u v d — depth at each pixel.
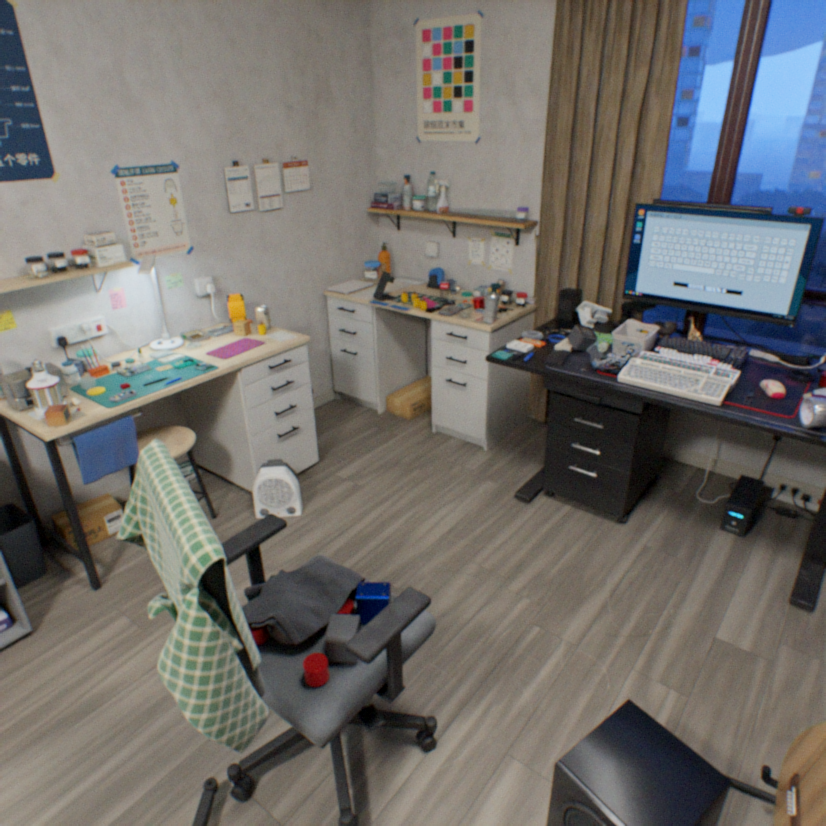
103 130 2.527
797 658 2.136
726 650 2.171
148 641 2.240
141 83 2.597
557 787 1.521
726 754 1.825
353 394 3.940
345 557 2.645
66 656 2.183
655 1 2.563
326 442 3.558
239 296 3.127
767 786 1.738
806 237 2.327
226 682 1.178
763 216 2.387
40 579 2.544
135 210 2.716
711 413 2.209
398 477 3.212
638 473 2.786
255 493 2.826
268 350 2.827
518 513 2.916
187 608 1.107
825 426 2.047
